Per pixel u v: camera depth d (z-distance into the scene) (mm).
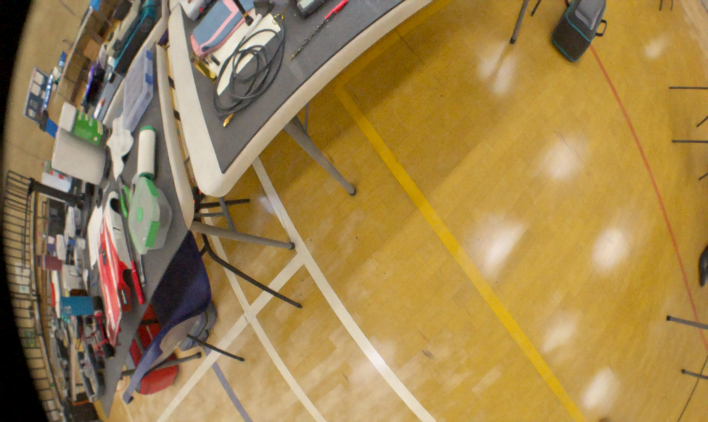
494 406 923
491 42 1228
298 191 1096
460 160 1116
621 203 1076
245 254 1045
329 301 1014
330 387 944
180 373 902
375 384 951
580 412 885
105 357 218
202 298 575
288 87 367
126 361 596
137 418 741
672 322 930
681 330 910
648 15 1370
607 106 1174
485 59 1208
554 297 1006
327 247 1054
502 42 1230
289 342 978
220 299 1002
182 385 887
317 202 1087
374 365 966
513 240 1055
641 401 850
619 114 1167
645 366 897
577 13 1283
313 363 963
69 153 191
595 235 1050
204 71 336
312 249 1052
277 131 397
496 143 1129
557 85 1188
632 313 968
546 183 1097
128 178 346
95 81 402
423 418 919
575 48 1107
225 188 369
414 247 1054
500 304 1007
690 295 948
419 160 1117
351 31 383
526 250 1046
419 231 1065
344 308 1009
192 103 374
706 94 1257
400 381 953
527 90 1179
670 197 1077
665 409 799
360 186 1098
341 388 945
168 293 580
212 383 912
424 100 1166
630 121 1161
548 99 1172
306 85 377
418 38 1230
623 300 985
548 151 1123
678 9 1479
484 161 1115
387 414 924
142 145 310
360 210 1081
